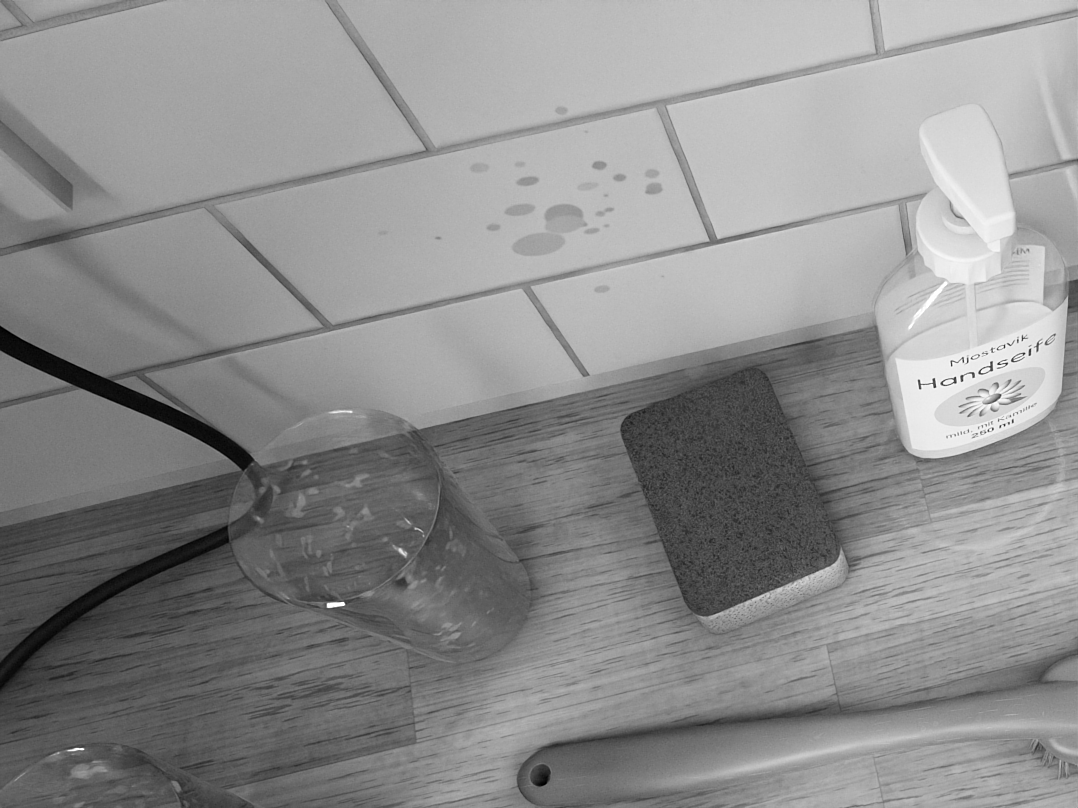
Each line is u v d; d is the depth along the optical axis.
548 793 0.461
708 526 0.473
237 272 0.416
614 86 0.381
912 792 0.471
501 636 0.495
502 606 0.499
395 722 0.485
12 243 0.379
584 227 0.438
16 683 0.494
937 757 0.475
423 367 0.492
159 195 0.376
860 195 0.458
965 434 0.493
